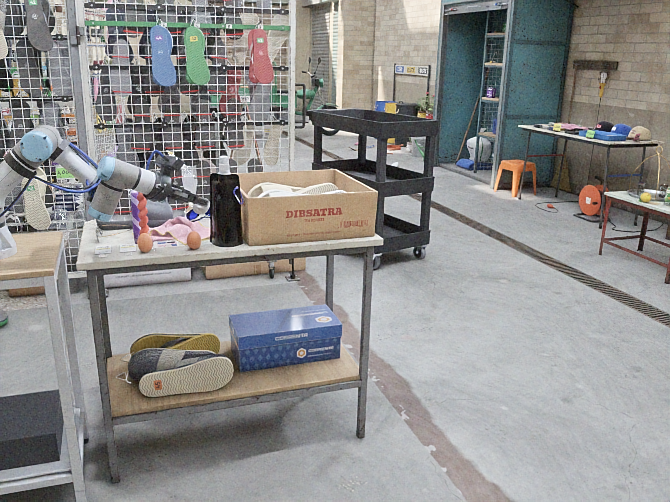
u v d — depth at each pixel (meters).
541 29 5.927
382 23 10.370
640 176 4.962
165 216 1.969
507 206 5.615
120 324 2.994
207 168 3.352
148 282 3.518
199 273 3.721
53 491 1.830
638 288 3.629
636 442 2.134
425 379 2.548
